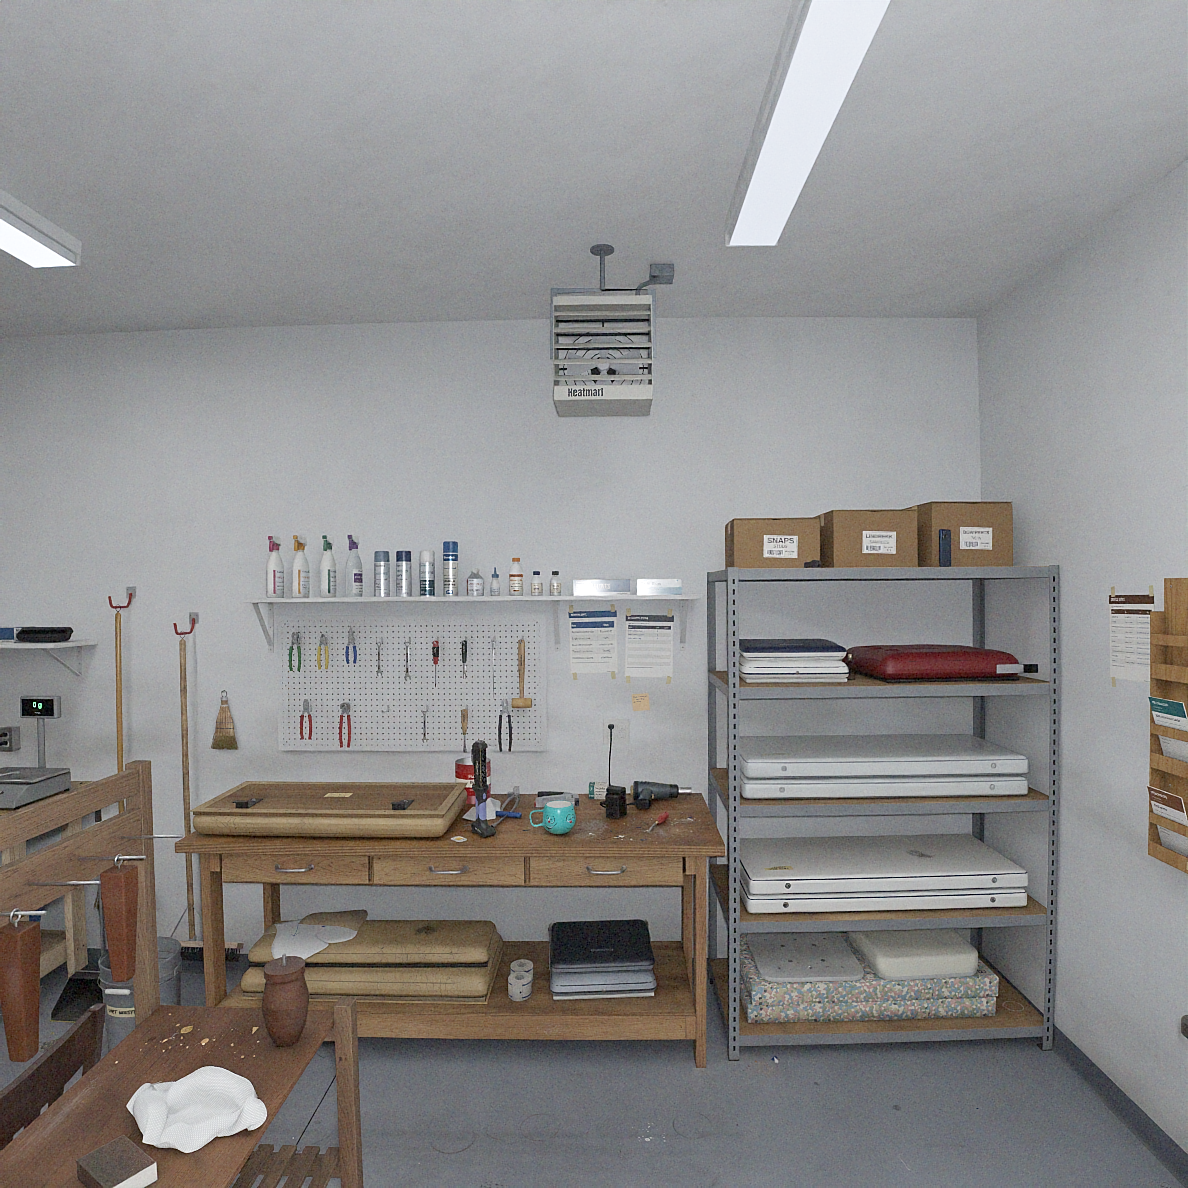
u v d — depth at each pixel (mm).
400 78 1716
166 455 3341
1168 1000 2109
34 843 3345
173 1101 1137
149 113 1803
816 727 3299
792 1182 2103
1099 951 2443
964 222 2420
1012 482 3023
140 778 1458
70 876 1250
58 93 1703
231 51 1601
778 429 3304
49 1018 2913
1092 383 2485
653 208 2350
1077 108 1806
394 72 1695
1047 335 2745
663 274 2753
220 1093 1161
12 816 1130
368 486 3328
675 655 3308
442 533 3323
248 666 3333
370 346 3329
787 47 1558
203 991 3173
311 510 3331
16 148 1912
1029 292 2857
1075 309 2566
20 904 1134
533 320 3320
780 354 3305
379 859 2676
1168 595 2136
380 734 3298
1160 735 2130
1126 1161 2108
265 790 2972
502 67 1687
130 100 1748
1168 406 2129
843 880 2754
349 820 2673
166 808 3337
